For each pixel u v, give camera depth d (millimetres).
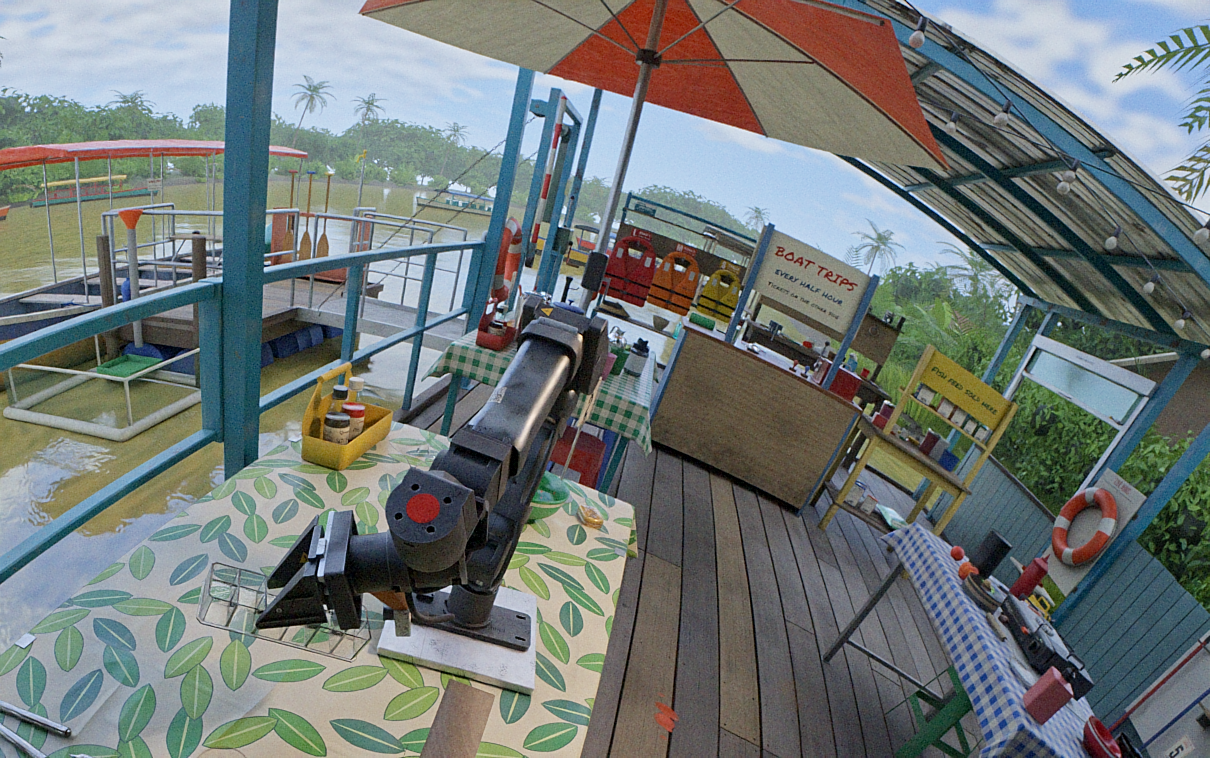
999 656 1051
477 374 1807
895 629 2397
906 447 2324
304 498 995
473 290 2977
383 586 533
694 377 2809
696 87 1308
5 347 886
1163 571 1275
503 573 678
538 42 1371
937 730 1616
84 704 681
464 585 750
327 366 2040
